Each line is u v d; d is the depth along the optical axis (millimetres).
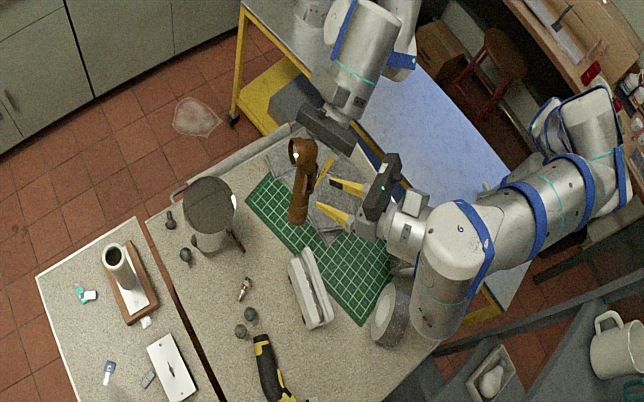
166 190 1930
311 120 700
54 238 1849
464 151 1166
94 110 2108
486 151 1167
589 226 1673
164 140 2031
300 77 1772
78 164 1990
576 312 577
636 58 998
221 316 983
